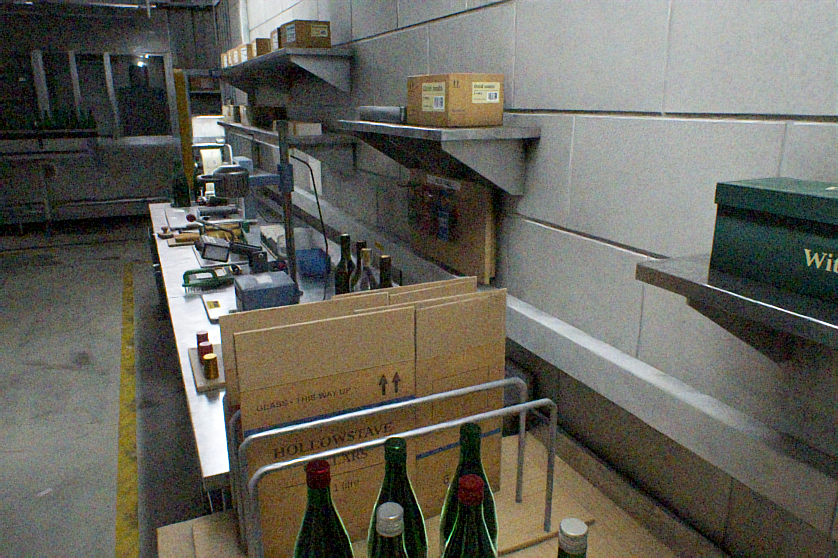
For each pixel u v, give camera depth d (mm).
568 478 1281
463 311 1069
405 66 1913
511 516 1147
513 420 1569
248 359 917
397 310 1002
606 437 1241
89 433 3009
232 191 1951
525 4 1315
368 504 1073
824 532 787
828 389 813
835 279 610
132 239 7230
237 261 2653
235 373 1010
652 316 1086
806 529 866
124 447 2886
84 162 7477
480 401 1139
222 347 990
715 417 924
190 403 1437
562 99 1241
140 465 2743
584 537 657
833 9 751
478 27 1498
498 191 1504
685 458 1056
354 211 2545
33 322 4525
